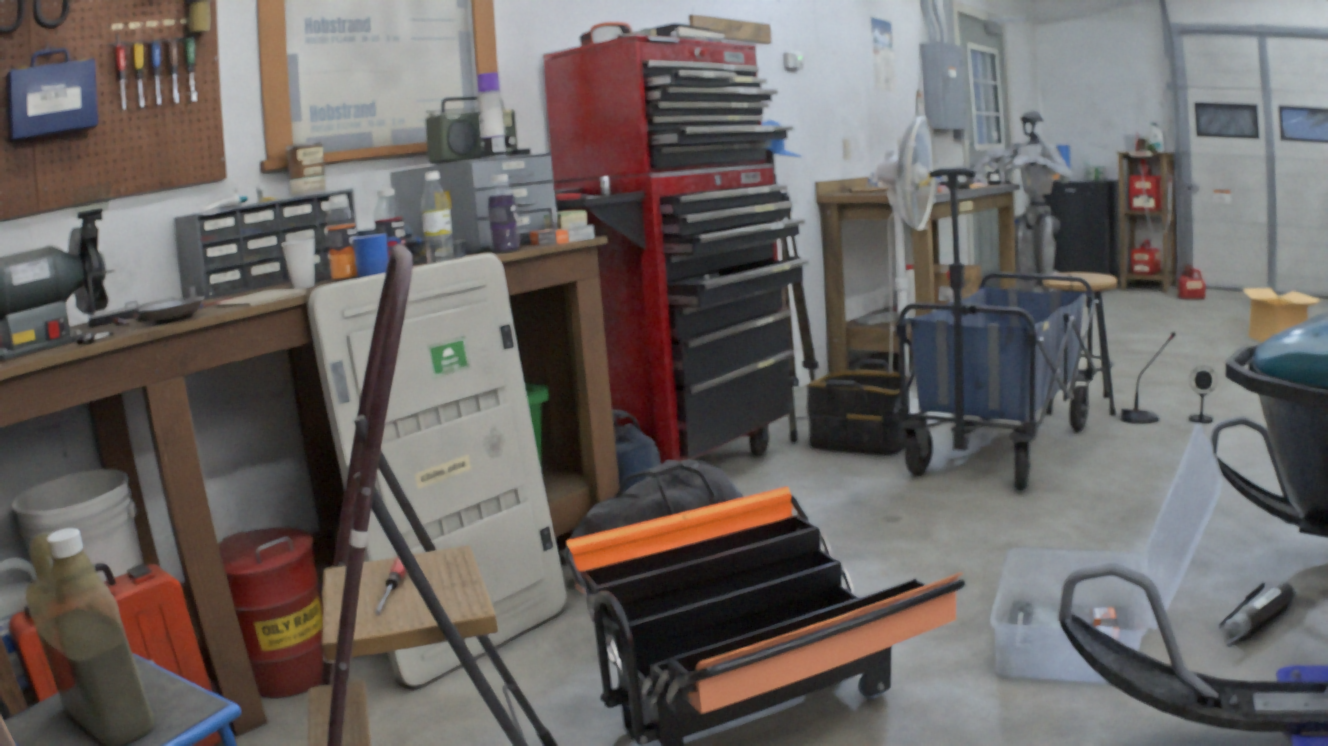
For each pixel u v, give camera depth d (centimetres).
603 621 177.7
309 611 206.6
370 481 120.5
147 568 172.2
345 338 195.9
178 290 221.4
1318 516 165.8
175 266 219.9
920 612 164.6
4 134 174.3
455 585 145.4
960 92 556.0
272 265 224.3
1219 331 512.1
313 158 232.6
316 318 190.6
